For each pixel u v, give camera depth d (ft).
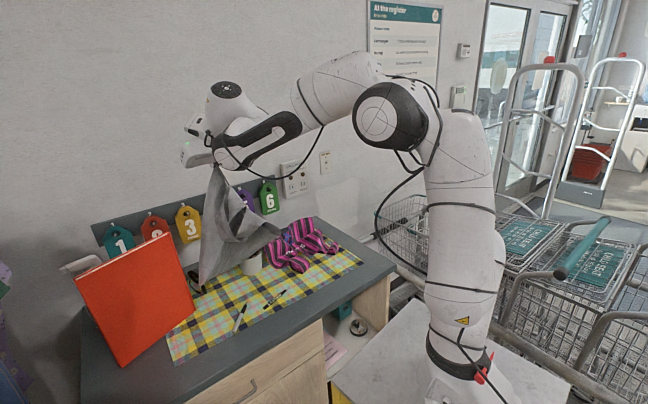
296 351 3.146
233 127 2.233
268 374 2.984
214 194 3.081
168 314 2.979
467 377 1.921
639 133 13.518
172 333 2.998
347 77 1.664
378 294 4.212
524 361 2.386
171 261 2.910
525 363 2.370
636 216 10.329
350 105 1.774
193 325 3.082
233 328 2.969
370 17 4.704
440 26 5.784
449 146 1.481
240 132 2.201
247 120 2.297
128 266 2.568
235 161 2.184
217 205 3.108
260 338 2.894
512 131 9.717
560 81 10.845
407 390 2.228
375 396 2.201
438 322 1.943
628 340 5.904
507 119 6.783
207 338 2.919
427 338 2.123
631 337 5.961
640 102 14.113
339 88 1.705
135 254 2.602
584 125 11.613
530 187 12.557
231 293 3.503
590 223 4.139
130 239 3.421
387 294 4.070
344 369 2.414
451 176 1.514
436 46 5.893
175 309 3.038
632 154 13.911
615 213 10.602
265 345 2.834
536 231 4.200
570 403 4.901
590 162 13.048
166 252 2.849
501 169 10.091
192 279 3.701
